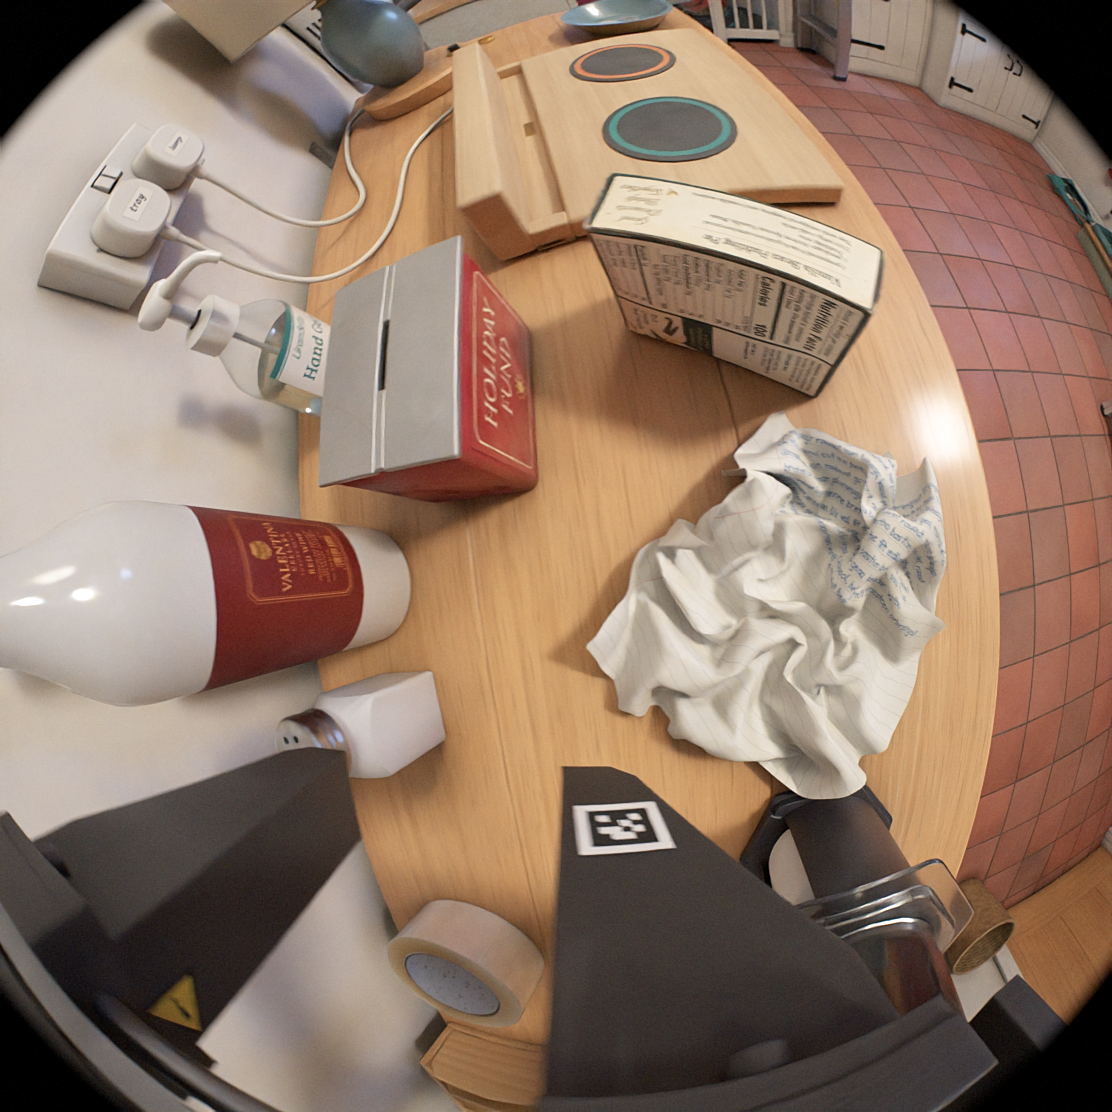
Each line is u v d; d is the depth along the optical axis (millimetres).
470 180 170
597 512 216
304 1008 170
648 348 204
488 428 167
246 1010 127
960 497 150
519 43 224
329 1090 126
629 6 164
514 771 234
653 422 205
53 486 118
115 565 88
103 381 144
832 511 173
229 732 219
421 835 260
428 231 251
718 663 172
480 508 237
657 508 206
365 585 210
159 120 93
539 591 227
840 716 160
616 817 63
